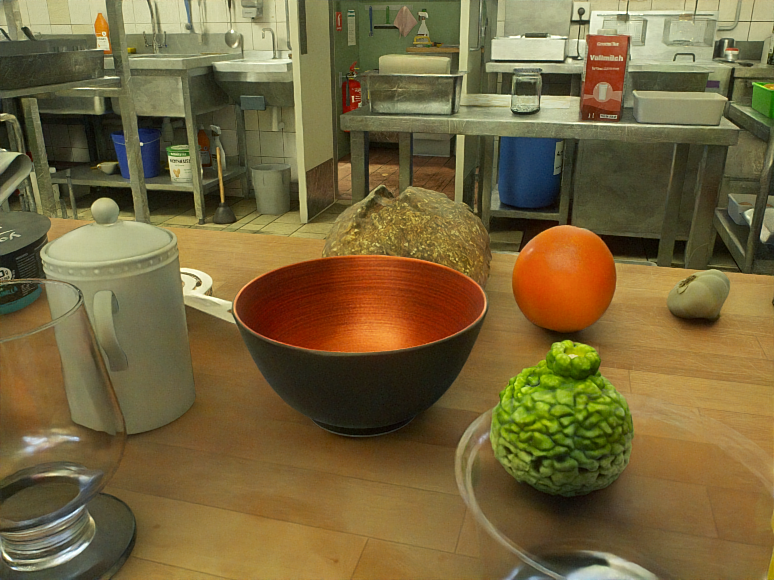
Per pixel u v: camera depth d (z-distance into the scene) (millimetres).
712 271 534
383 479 360
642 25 3327
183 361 411
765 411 420
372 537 320
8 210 4077
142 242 377
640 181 3140
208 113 4348
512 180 3379
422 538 319
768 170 1548
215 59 3835
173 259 390
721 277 530
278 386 369
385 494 349
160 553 310
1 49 2272
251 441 393
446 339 345
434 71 1705
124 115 2550
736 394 439
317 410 365
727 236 1856
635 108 1640
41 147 2725
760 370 469
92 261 361
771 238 1645
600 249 492
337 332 464
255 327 413
